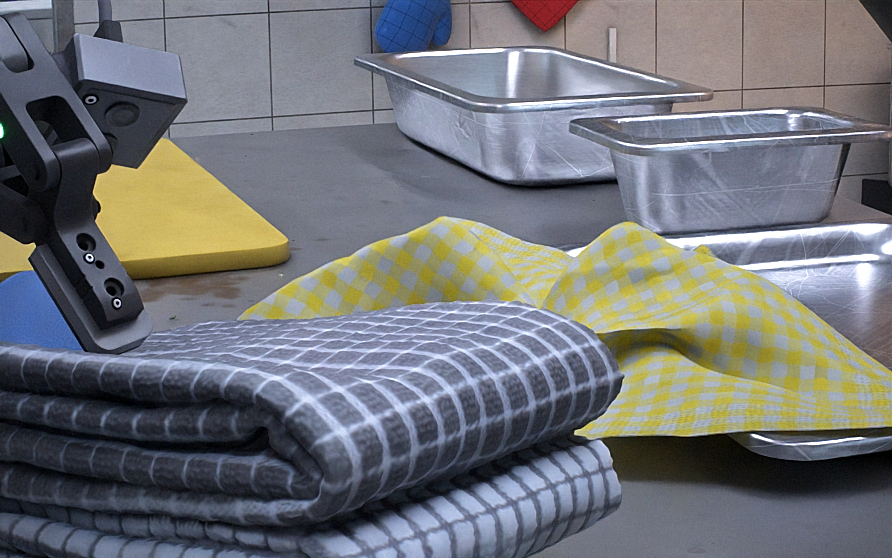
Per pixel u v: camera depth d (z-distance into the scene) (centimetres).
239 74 315.1
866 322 78.8
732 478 59.5
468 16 325.8
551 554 53.4
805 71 350.2
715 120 102.0
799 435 58.1
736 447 62.7
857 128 95.6
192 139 136.4
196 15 310.2
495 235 86.5
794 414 59.7
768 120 103.0
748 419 59.5
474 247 70.8
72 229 47.7
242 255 91.6
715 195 95.2
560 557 53.1
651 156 93.7
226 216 100.1
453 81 138.0
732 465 60.8
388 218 104.4
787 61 348.4
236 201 104.5
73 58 56.3
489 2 326.4
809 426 58.4
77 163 46.9
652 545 53.9
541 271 81.0
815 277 87.5
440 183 115.4
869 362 70.6
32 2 499.5
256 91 316.8
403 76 122.3
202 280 89.7
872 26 352.6
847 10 350.0
